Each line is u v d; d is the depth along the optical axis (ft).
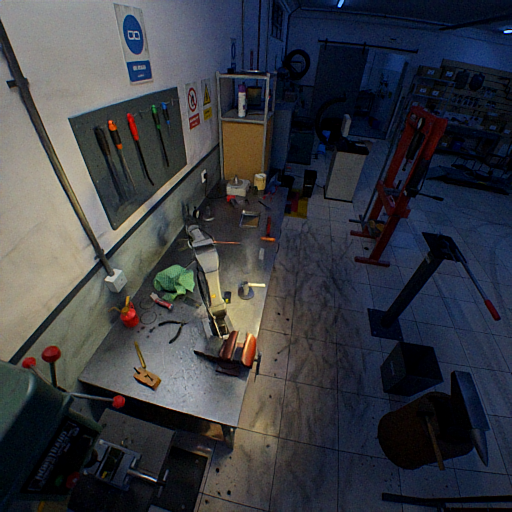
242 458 4.755
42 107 2.041
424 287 8.440
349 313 7.550
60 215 2.496
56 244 2.510
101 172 2.891
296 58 20.018
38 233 2.278
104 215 3.161
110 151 2.965
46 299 2.485
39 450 1.039
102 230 3.175
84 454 1.326
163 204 4.646
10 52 1.595
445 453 3.522
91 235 2.909
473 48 16.352
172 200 4.973
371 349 6.645
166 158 4.113
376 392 5.776
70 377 2.964
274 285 8.346
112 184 3.123
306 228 10.927
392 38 17.442
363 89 30.483
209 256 2.913
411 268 9.175
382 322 7.165
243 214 6.157
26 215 2.122
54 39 1.960
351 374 6.115
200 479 4.354
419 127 6.201
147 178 3.878
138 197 3.739
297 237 10.406
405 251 9.941
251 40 8.376
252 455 4.799
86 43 2.298
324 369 6.215
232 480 4.468
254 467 4.642
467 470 4.465
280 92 14.607
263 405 5.546
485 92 18.009
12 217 1.994
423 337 6.929
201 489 4.337
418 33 16.761
